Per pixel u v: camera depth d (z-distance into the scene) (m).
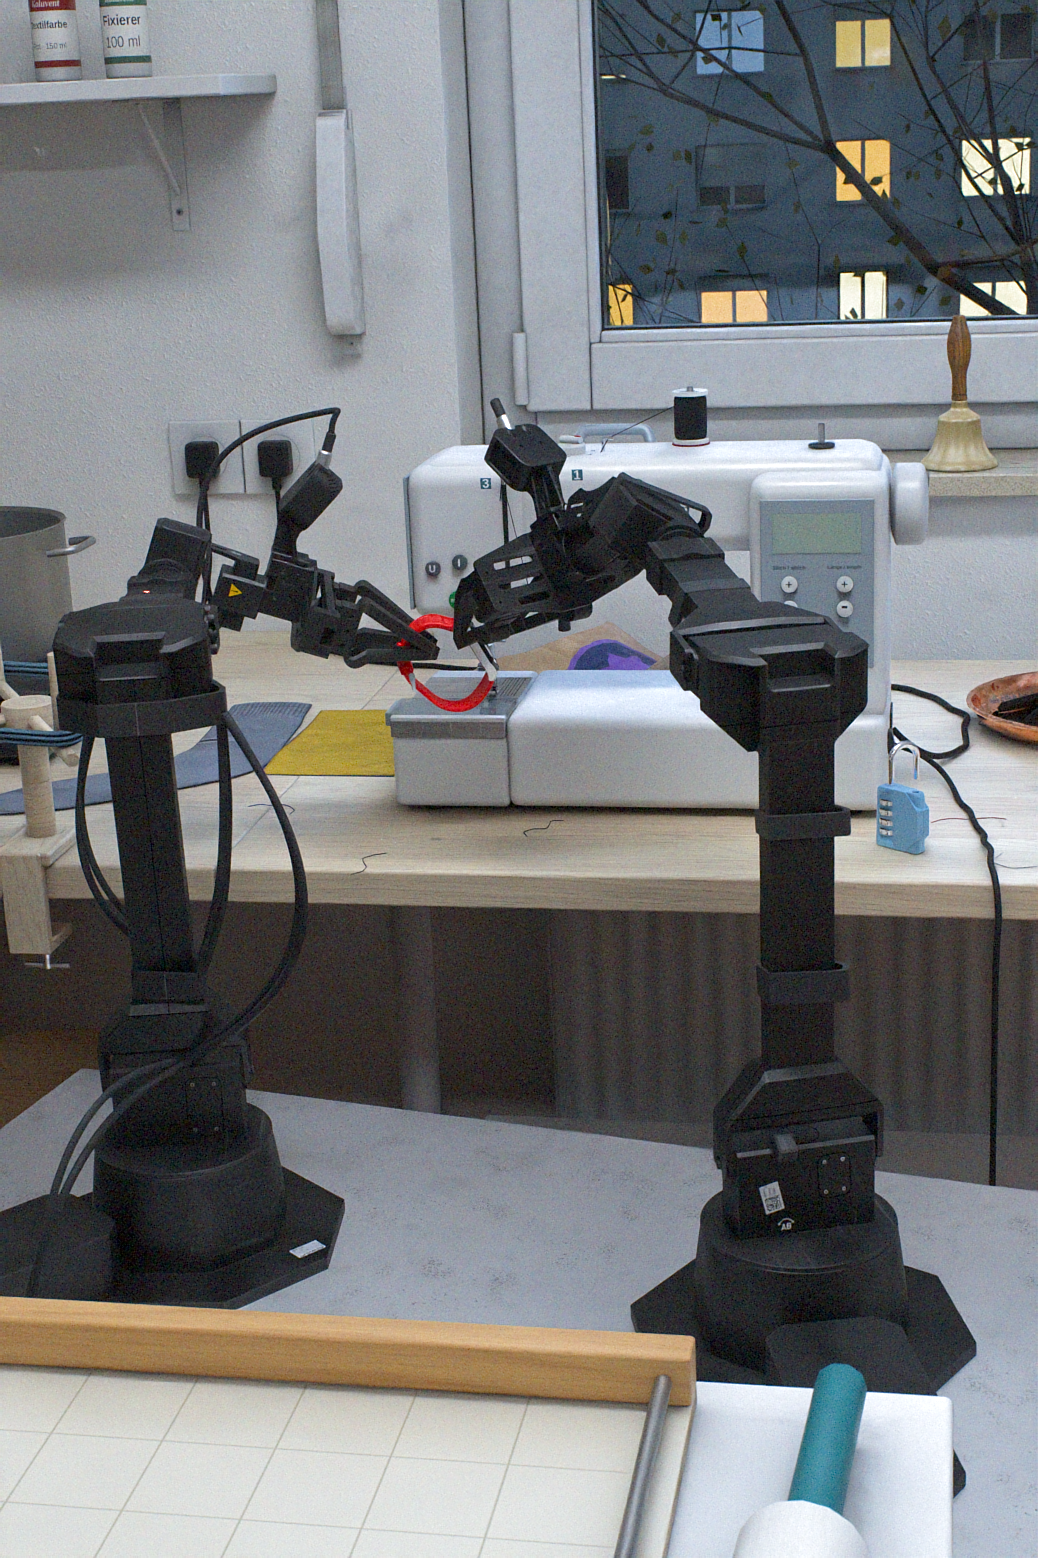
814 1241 1.394
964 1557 1.223
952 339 2.393
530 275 2.552
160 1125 1.559
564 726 1.879
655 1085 2.576
